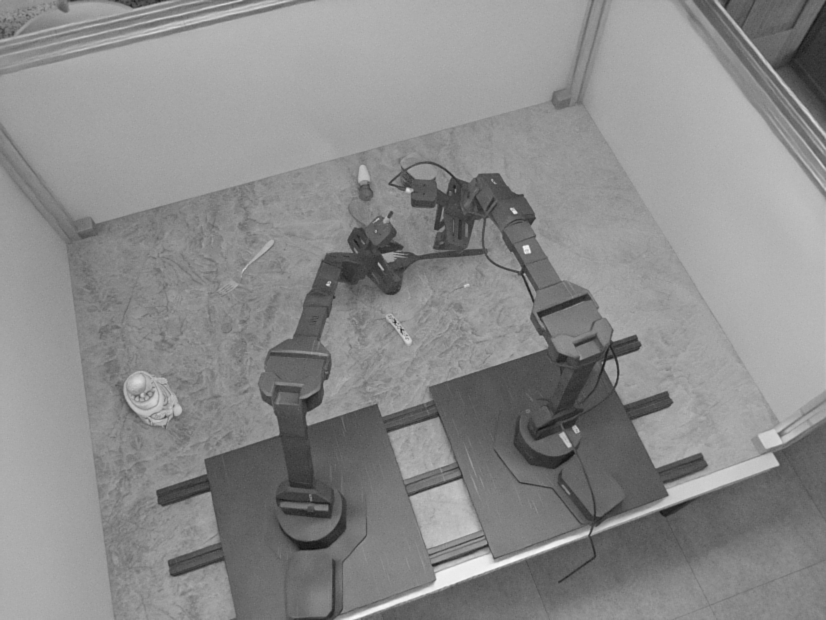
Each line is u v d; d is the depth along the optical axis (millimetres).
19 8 1868
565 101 1902
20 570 1049
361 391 1546
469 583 2057
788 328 1377
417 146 1871
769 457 1464
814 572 2055
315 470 1419
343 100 1686
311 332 1165
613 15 1650
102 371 1579
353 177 1826
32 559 1095
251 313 1642
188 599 1351
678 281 1662
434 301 1649
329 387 1551
